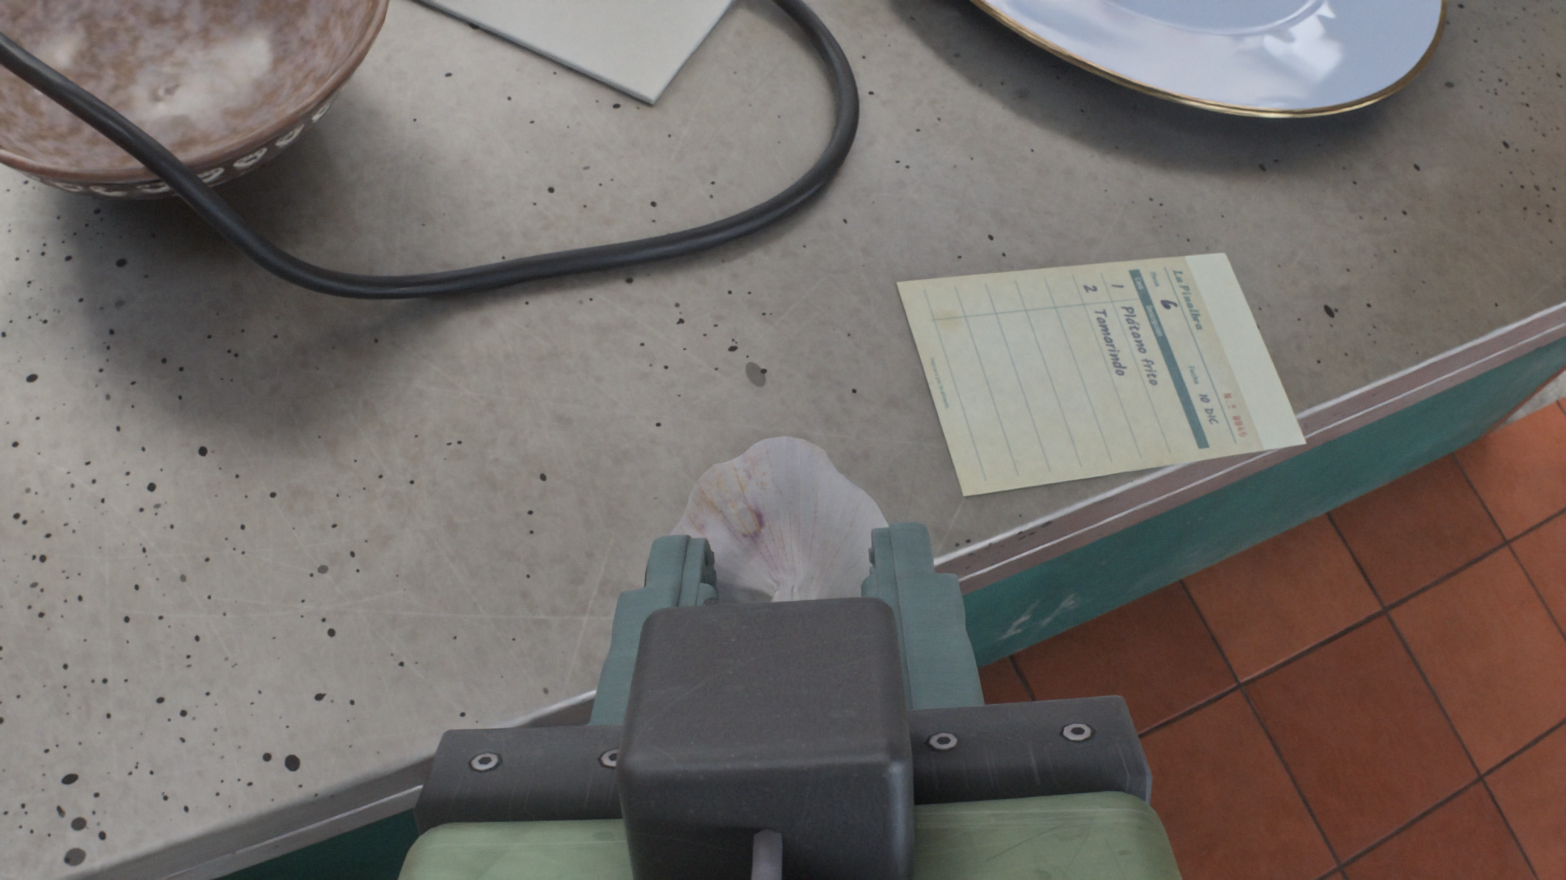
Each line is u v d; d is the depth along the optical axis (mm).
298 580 370
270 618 363
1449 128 544
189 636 356
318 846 1003
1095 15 511
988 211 473
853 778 145
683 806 146
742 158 465
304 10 428
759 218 446
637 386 417
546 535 390
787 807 146
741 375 425
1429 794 1584
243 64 426
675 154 461
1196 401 451
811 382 429
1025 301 457
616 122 463
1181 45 513
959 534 413
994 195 477
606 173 452
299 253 418
